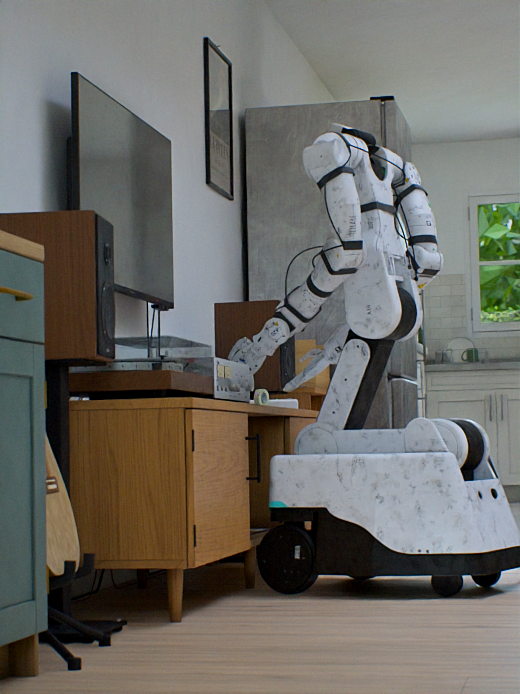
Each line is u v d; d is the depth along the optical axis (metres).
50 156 4.128
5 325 2.578
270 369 5.345
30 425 2.697
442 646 3.010
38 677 2.709
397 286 4.325
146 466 3.481
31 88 4.000
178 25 5.548
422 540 3.946
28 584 2.660
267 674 2.689
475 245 10.520
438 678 2.603
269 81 7.215
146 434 3.485
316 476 4.072
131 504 3.482
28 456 2.682
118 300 4.700
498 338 10.446
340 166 4.073
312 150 4.110
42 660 2.928
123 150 4.465
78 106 4.069
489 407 9.799
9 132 3.831
